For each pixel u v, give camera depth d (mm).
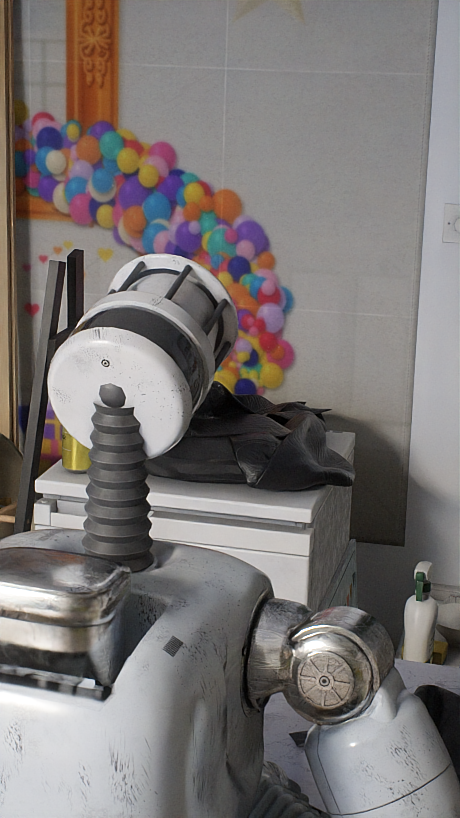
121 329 1275
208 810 1201
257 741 1393
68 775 1118
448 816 1288
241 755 1338
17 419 3388
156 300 1322
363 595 3425
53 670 1171
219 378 3369
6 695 1132
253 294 3295
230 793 1255
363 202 3178
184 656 1174
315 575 2722
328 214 3204
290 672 1301
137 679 1130
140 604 1249
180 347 1295
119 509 1315
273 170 3208
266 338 3315
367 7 3066
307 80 3138
